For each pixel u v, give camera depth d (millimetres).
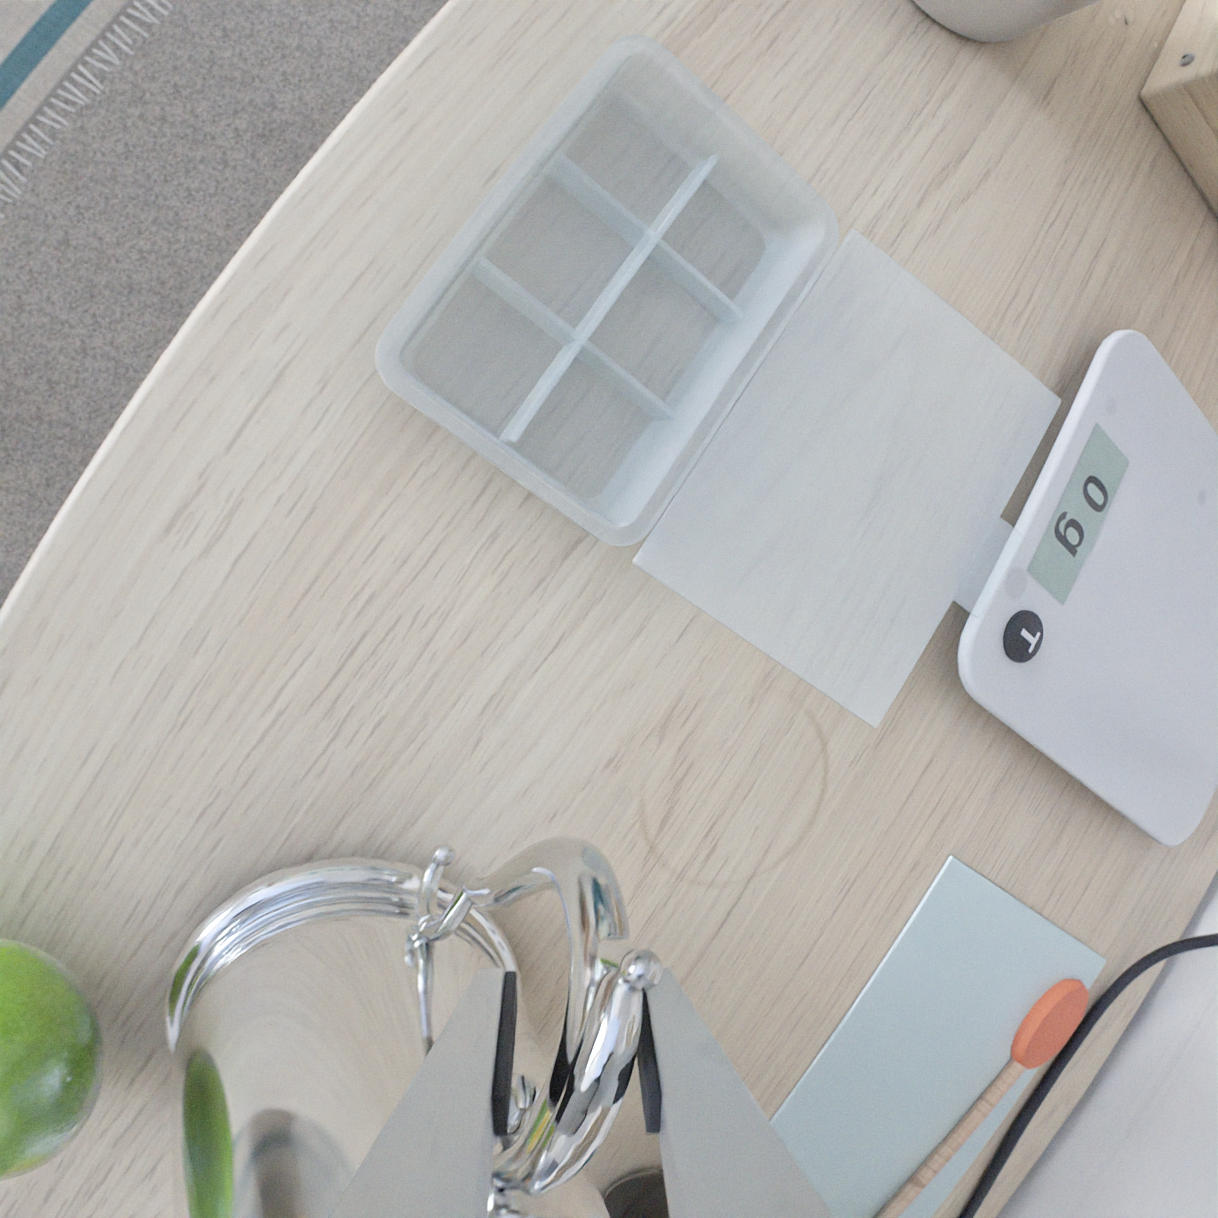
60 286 801
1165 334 309
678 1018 126
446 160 203
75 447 834
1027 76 266
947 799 298
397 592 216
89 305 816
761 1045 285
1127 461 283
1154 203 298
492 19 201
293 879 205
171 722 200
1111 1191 349
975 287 269
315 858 218
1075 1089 371
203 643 200
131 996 204
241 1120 135
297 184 192
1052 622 280
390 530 213
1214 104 266
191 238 843
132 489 189
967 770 299
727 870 267
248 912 201
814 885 281
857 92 242
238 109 836
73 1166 203
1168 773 322
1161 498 294
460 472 217
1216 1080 342
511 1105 127
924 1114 325
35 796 189
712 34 223
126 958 203
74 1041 162
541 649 233
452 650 224
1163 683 311
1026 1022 336
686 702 251
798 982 286
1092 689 294
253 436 197
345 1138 127
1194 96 269
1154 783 319
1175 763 323
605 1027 114
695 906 264
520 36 204
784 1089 293
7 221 768
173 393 189
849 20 237
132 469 188
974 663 268
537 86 208
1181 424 293
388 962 176
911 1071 316
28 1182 198
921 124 252
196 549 196
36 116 757
